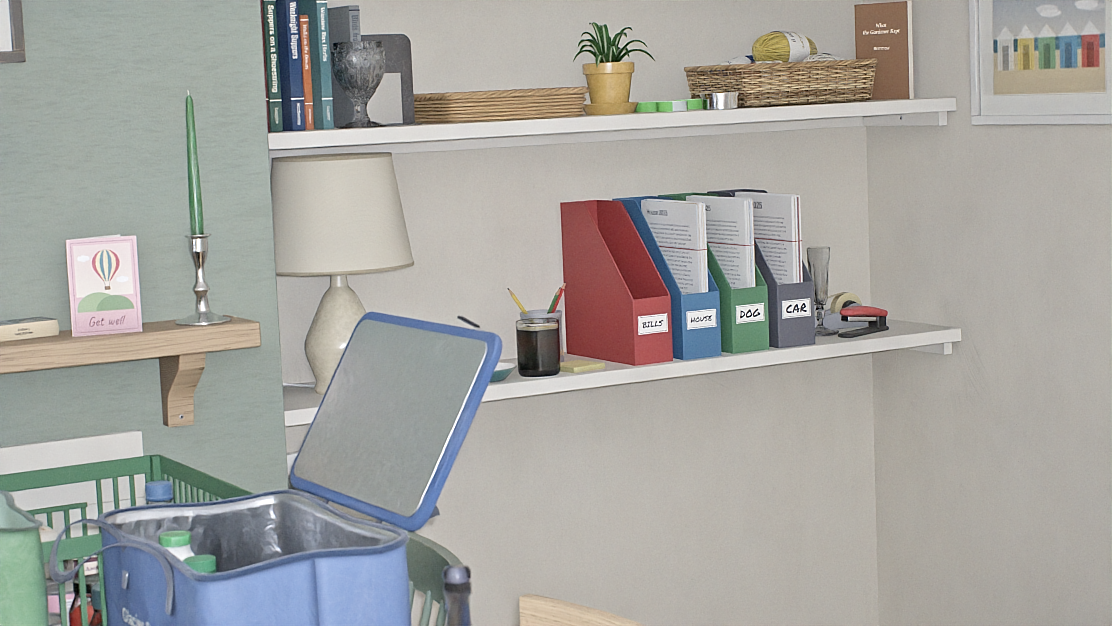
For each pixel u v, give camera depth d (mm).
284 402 3549
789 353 3956
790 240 4005
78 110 3189
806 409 4359
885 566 4461
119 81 3217
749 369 4278
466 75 3902
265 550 2716
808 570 4396
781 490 4344
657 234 4020
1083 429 3881
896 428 4382
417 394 2521
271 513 2711
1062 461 3940
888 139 4314
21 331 3094
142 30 3228
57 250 3190
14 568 2295
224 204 3318
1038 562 4027
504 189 3961
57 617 2759
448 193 3903
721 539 4278
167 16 3246
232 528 2688
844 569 4443
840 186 4356
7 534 2288
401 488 2449
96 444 3228
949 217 4165
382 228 3537
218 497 2981
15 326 3088
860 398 4428
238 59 3310
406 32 3833
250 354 3360
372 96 3810
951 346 4192
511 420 4009
